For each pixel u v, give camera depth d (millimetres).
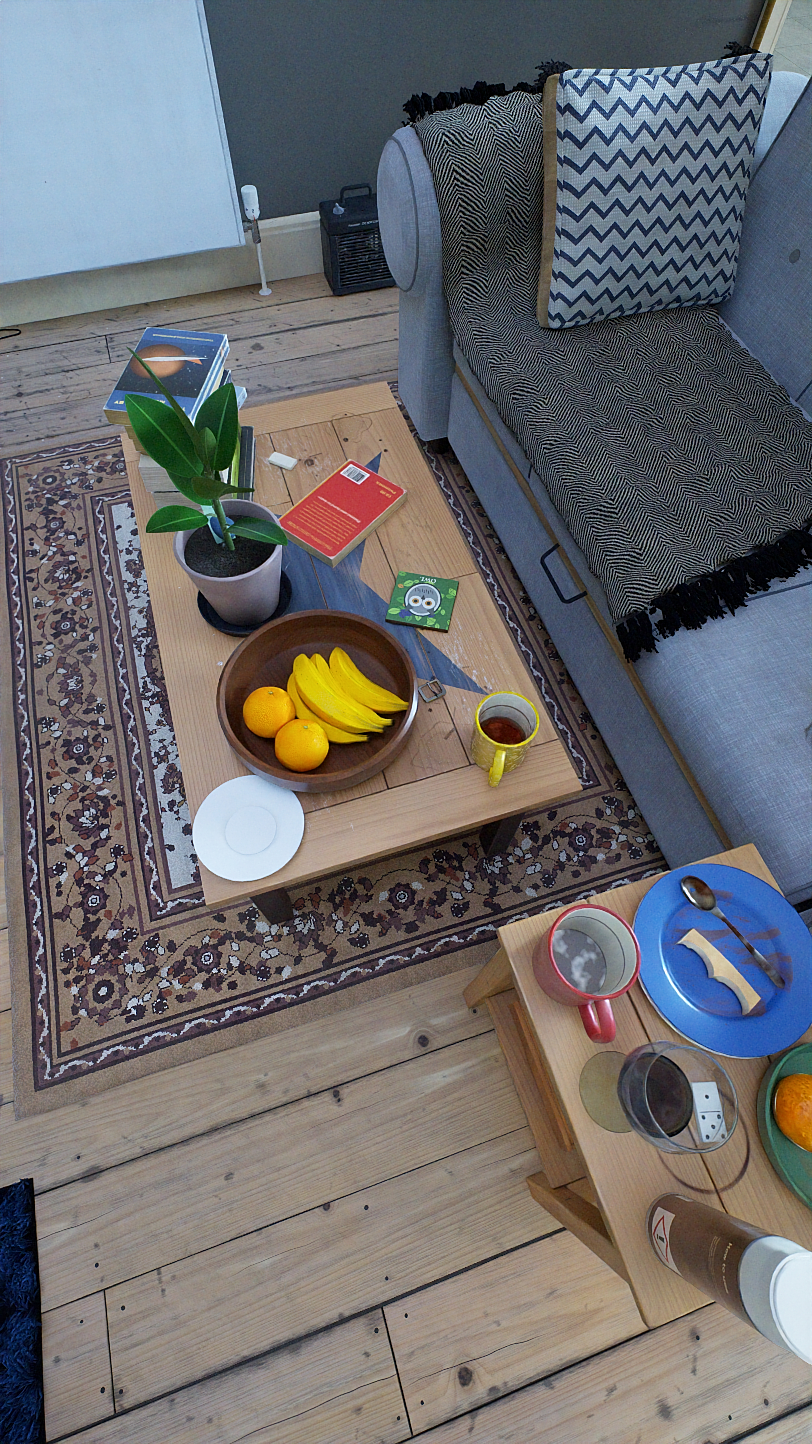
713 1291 460
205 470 824
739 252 1401
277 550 920
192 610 1053
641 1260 567
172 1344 955
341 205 2009
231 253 2102
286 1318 969
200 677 994
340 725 878
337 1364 946
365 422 1264
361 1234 1016
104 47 1571
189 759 931
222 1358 948
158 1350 952
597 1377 942
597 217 1204
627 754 1220
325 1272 995
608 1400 930
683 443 1191
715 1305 980
